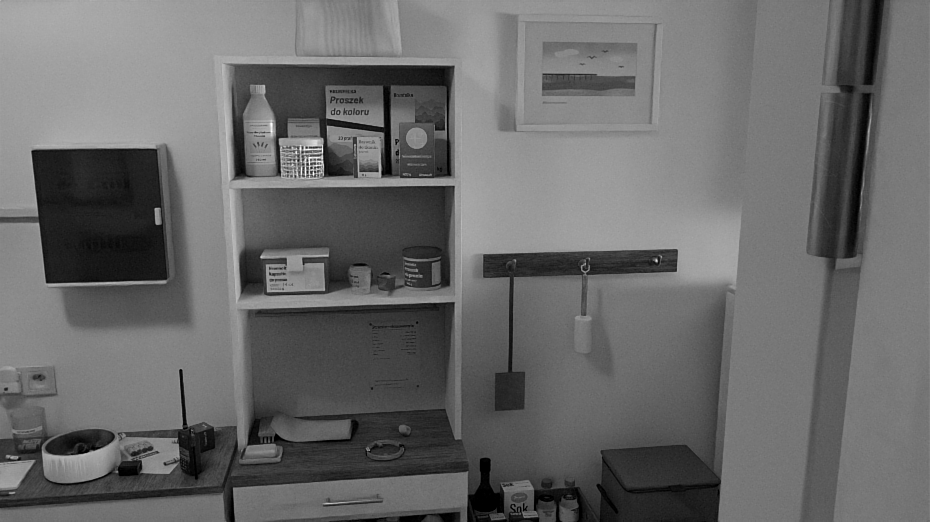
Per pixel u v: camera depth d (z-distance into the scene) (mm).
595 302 2361
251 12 2051
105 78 2031
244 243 2152
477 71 2168
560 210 2286
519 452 2426
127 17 2009
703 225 2362
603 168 2279
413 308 2230
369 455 2022
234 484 1932
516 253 2284
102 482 1934
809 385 230
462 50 2151
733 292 2317
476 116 2193
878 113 198
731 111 2301
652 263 2341
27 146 2037
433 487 2015
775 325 241
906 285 190
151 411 2228
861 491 209
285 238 2176
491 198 2248
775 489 246
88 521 1897
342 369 2278
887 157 195
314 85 2104
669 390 2459
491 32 2152
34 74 2004
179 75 2056
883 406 199
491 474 2427
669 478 2192
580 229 2307
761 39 238
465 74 2165
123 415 2219
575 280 2337
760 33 239
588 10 2179
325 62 1884
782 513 244
